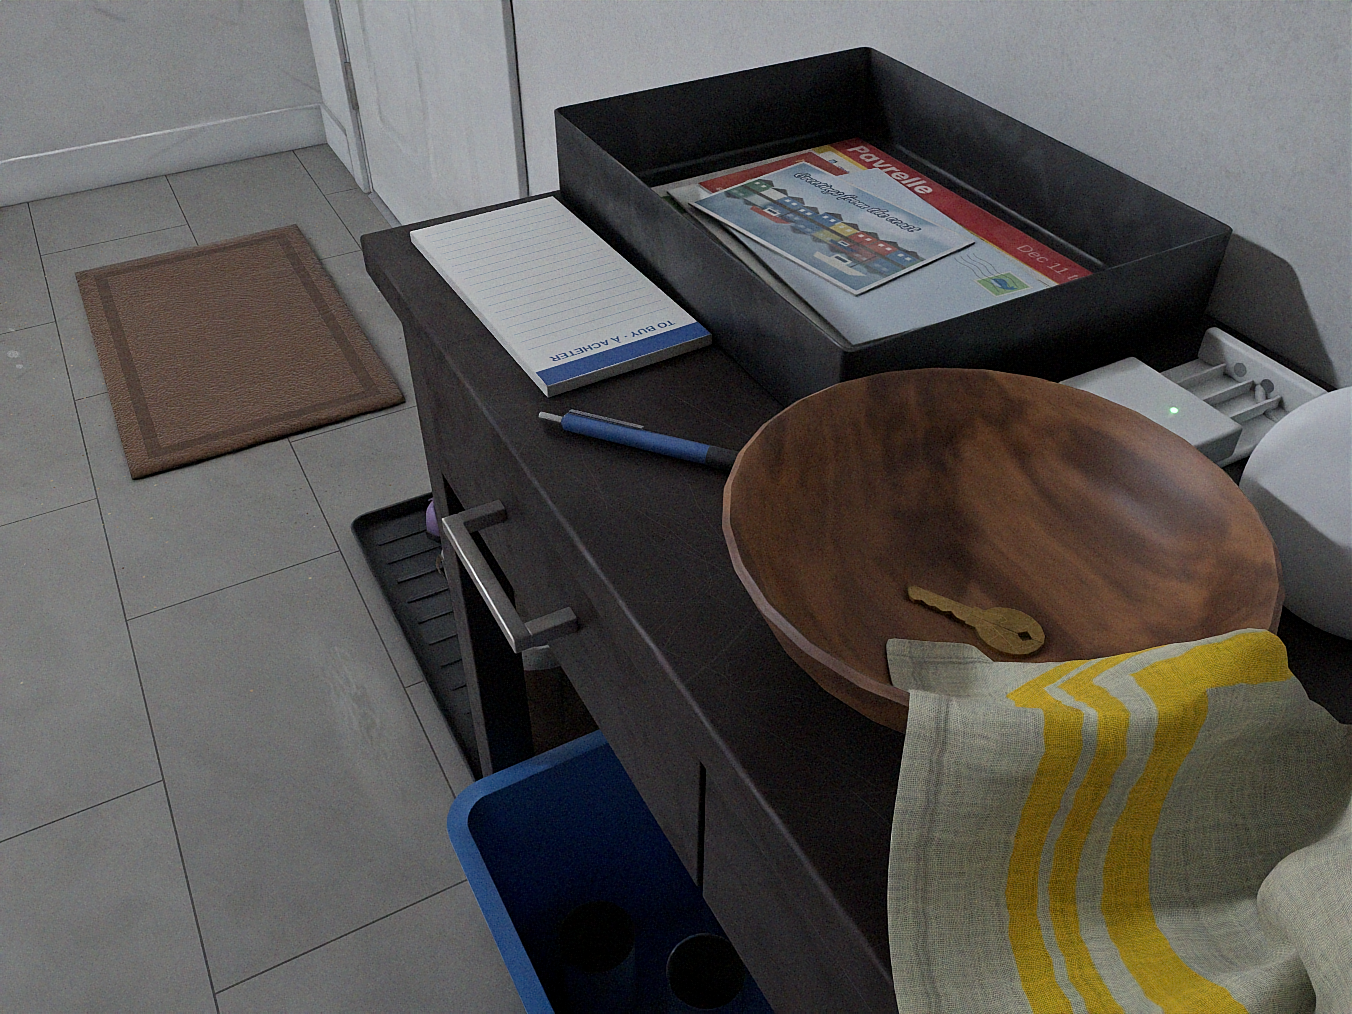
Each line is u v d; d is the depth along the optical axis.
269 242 2.404
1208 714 0.350
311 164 2.735
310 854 1.291
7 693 1.474
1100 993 0.337
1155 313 0.608
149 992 1.168
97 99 2.543
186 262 2.338
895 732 0.422
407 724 1.433
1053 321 0.570
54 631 1.558
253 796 1.351
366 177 2.590
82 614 1.583
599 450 0.555
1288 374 0.560
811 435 0.479
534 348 0.612
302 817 1.328
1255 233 0.626
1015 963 0.345
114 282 2.276
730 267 0.584
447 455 0.765
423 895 1.251
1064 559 0.473
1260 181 0.614
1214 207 0.644
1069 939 0.352
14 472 1.827
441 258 0.690
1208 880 0.369
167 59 2.565
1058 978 0.342
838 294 0.642
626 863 1.148
